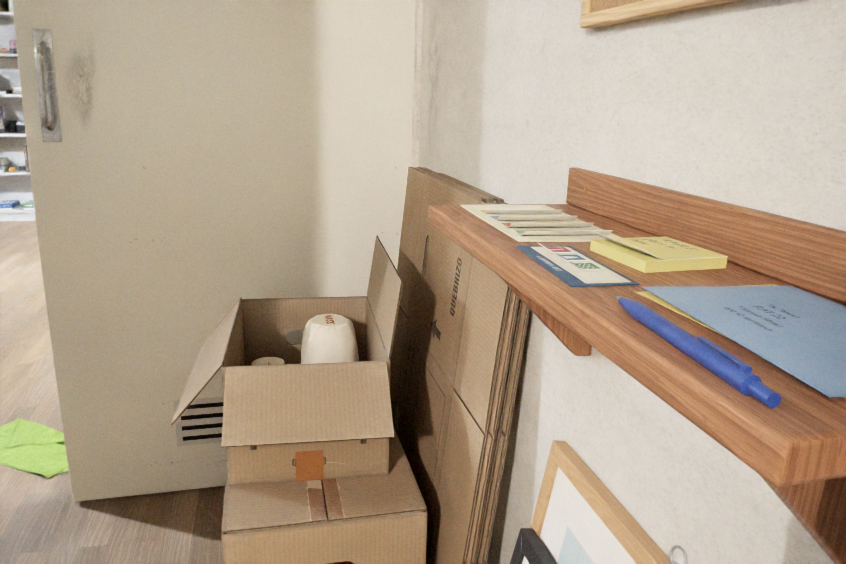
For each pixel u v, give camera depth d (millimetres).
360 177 1630
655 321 345
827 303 397
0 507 1628
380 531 1055
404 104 1612
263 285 1636
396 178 1656
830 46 430
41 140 1416
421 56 1553
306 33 1507
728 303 390
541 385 925
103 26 1391
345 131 1591
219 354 1132
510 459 1055
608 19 678
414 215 1468
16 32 1349
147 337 1592
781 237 462
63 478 1768
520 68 962
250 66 1493
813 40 443
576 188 772
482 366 990
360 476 1152
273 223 1603
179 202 1530
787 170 472
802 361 302
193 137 1501
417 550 1082
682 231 576
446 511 1117
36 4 1345
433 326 1267
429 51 1478
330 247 1657
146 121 1465
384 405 1049
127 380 1607
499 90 1050
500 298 937
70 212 1471
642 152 658
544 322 750
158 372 1622
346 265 1681
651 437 658
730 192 533
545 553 812
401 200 1674
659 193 608
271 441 986
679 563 615
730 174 532
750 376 273
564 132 828
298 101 1542
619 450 720
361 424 1024
